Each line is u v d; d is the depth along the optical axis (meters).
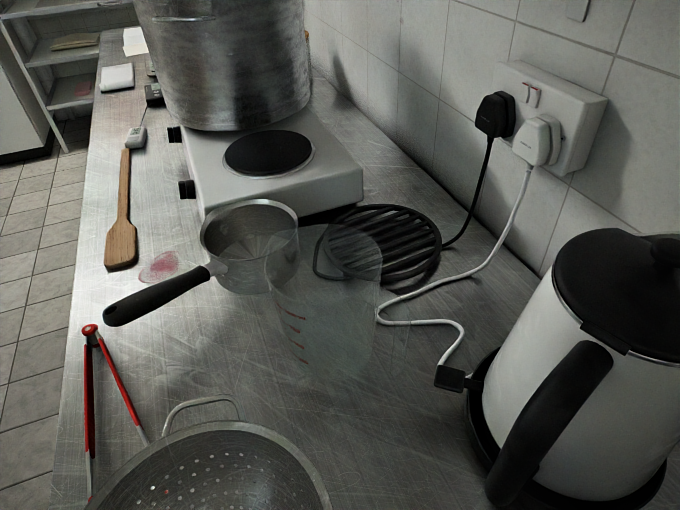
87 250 0.699
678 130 0.391
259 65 0.742
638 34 0.400
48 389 1.562
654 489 0.377
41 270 2.053
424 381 0.493
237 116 0.783
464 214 0.723
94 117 1.099
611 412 0.294
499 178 0.647
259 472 0.375
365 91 1.022
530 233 0.616
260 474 0.375
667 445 0.315
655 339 0.258
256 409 0.477
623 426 0.298
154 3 0.678
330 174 0.696
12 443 1.416
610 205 0.479
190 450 0.365
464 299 0.582
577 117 0.446
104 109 1.135
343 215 0.707
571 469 0.344
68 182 2.654
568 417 0.251
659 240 0.287
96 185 0.849
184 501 0.371
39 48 2.812
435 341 0.533
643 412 0.285
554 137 0.469
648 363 0.262
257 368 0.516
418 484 0.411
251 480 0.378
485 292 0.590
